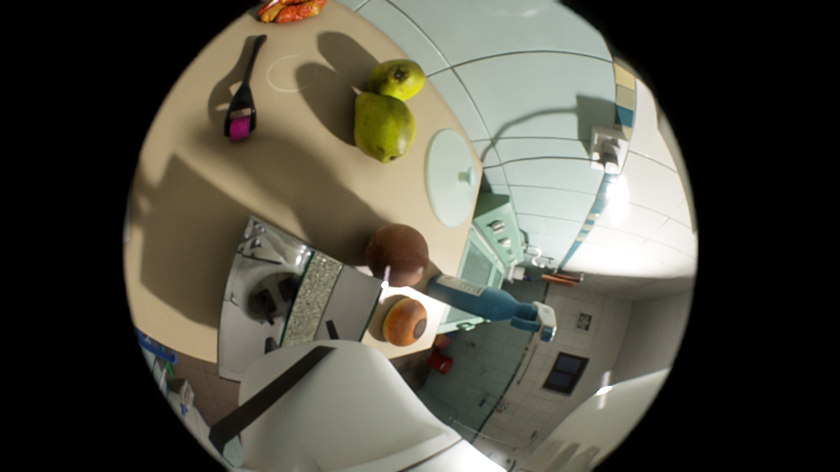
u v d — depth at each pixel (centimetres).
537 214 57.9
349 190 18.6
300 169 14.0
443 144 28.4
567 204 42.3
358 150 18.2
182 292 5.7
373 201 21.3
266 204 12.3
